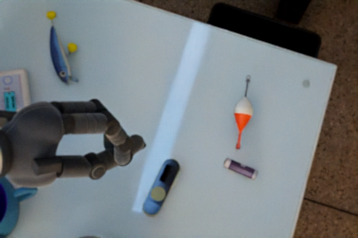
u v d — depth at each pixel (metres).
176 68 1.199
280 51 1.220
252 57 1.213
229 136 1.177
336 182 1.953
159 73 1.195
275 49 1.220
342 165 1.965
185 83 1.194
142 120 1.173
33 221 1.121
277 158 1.173
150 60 1.199
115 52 1.199
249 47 1.217
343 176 1.958
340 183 1.953
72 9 1.212
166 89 1.189
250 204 1.152
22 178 0.975
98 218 1.129
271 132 1.183
